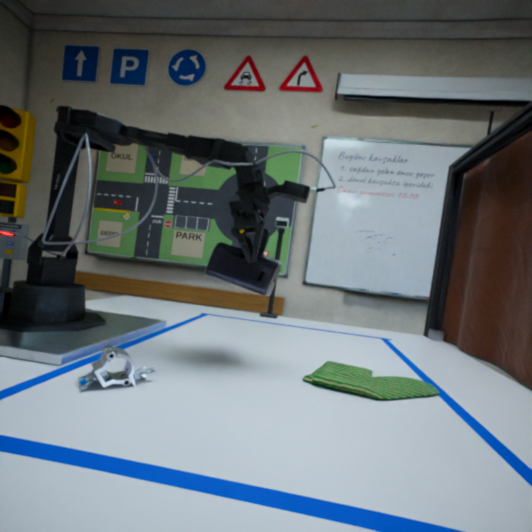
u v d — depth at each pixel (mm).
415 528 254
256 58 2204
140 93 2321
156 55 2301
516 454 391
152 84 2308
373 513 264
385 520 258
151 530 225
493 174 949
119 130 645
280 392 497
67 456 291
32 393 402
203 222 2254
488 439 420
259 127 2207
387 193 2085
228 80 2228
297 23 2112
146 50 2306
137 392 439
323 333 1016
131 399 416
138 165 2314
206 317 1060
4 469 268
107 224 2353
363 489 292
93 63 2363
